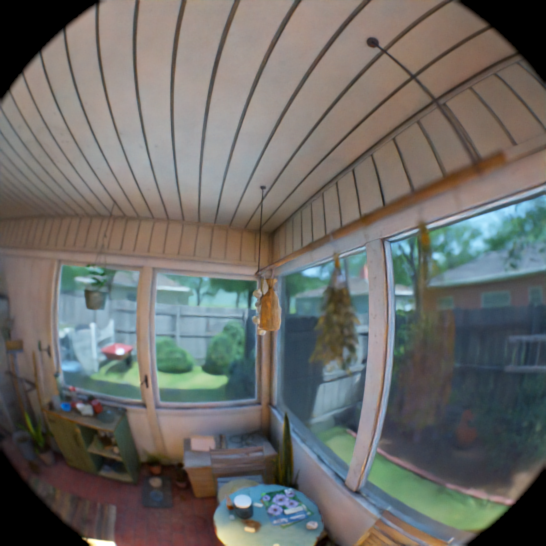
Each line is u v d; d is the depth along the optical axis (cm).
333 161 86.0
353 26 18.2
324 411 99.7
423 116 43.5
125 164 74.1
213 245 170.3
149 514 41.3
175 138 65.9
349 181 89.7
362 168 80.2
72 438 53.8
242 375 278.6
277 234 184.3
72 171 60.9
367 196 78.1
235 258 177.2
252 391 177.0
